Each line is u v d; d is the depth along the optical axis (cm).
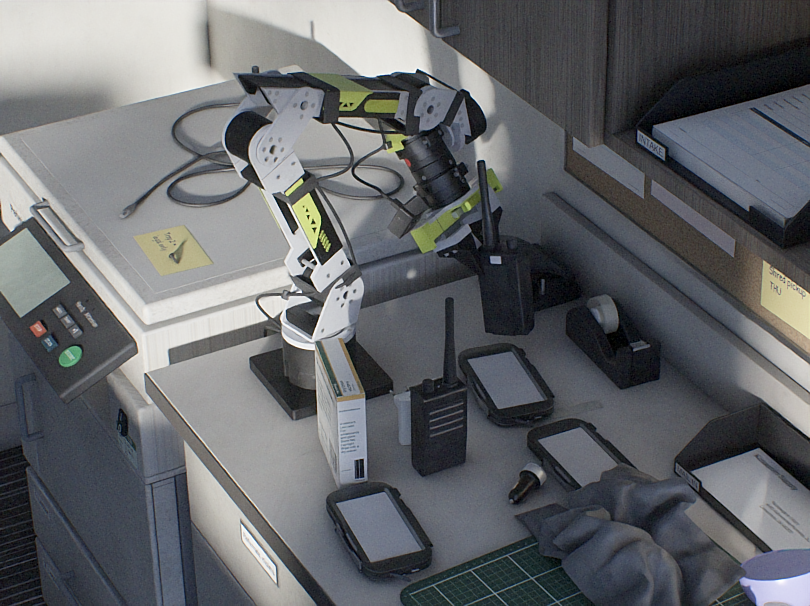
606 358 279.9
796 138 212.6
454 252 274.0
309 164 319.7
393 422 272.4
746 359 266.0
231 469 264.3
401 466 264.3
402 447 267.7
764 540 249.7
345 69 355.1
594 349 282.0
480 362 280.8
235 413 274.6
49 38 390.9
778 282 256.6
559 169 299.8
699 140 212.4
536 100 227.0
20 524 405.8
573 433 266.8
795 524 252.2
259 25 383.1
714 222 206.3
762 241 200.1
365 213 306.7
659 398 276.1
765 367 263.6
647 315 284.7
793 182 204.7
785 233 197.8
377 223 304.2
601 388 278.2
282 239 300.7
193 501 291.4
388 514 253.3
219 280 291.5
